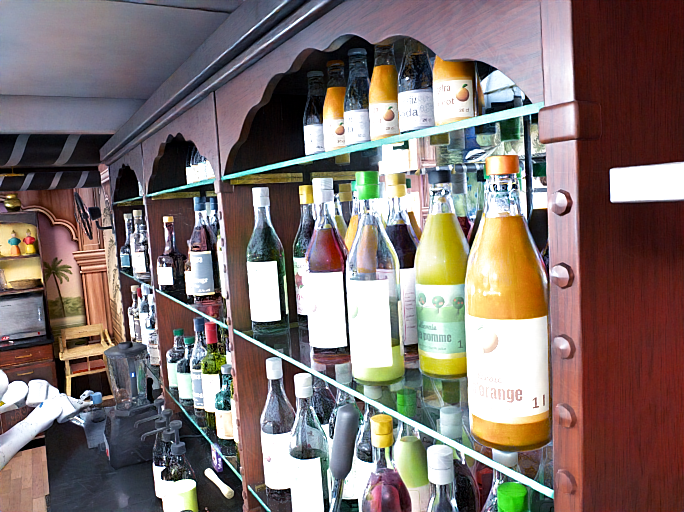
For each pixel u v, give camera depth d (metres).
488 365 0.540
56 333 4.885
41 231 4.785
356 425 0.681
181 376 1.738
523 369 0.529
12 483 3.835
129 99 2.161
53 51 1.487
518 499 0.570
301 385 1.018
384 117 0.792
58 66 1.637
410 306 0.857
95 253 5.019
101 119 2.110
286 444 1.135
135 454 2.018
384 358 0.757
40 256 4.554
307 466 1.009
